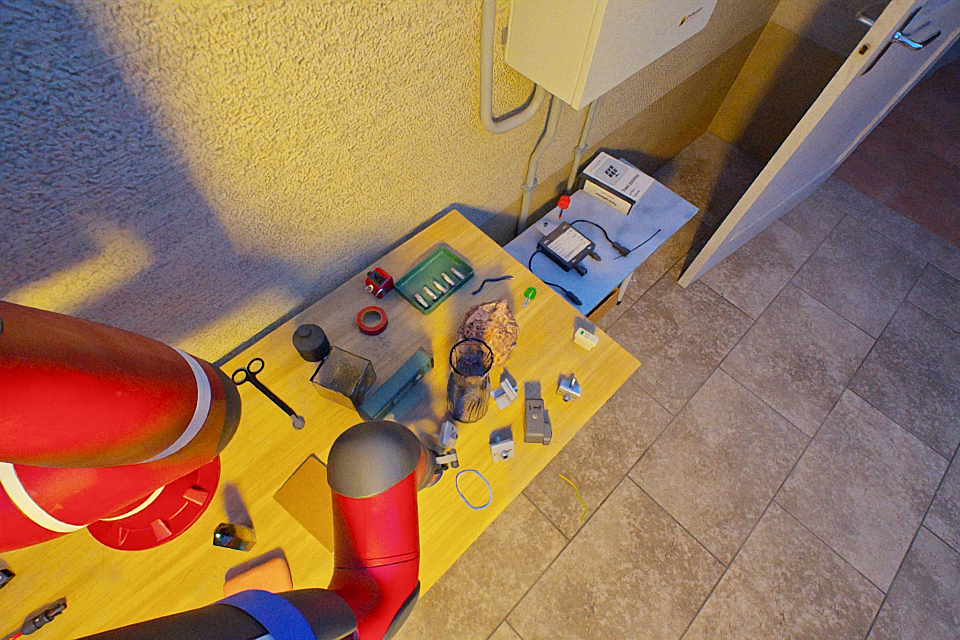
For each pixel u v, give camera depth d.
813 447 1.651
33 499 0.419
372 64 0.722
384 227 1.022
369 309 0.934
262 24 0.571
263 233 0.791
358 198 0.901
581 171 1.615
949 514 1.565
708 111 2.259
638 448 1.614
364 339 0.922
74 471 0.427
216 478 0.771
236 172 0.679
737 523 1.512
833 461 1.631
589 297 1.303
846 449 1.655
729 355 1.813
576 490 1.529
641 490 1.545
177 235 0.679
